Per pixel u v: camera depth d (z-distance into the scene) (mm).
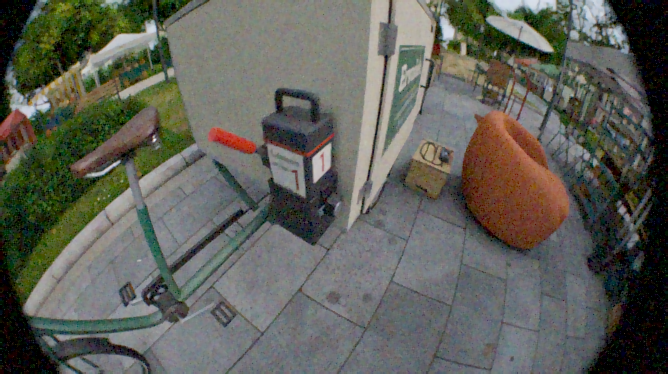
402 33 339
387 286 932
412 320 770
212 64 490
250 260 1049
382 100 389
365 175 509
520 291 727
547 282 686
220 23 381
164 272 488
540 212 694
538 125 3168
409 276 965
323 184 425
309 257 1081
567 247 817
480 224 1190
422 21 493
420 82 828
